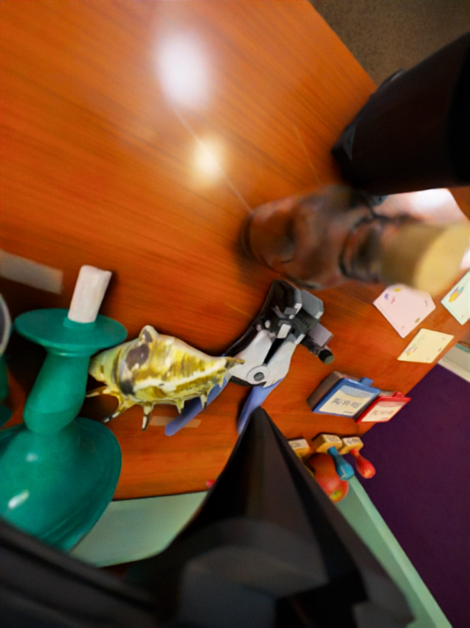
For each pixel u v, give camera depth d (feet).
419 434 1.053
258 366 0.486
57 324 0.287
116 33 0.222
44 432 0.309
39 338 0.238
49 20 0.200
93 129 0.261
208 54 0.254
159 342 0.369
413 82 0.227
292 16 0.254
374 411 0.874
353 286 0.538
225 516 0.224
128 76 0.245
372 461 1.211
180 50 0.245
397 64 2.578
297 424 0.845
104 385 0.476
